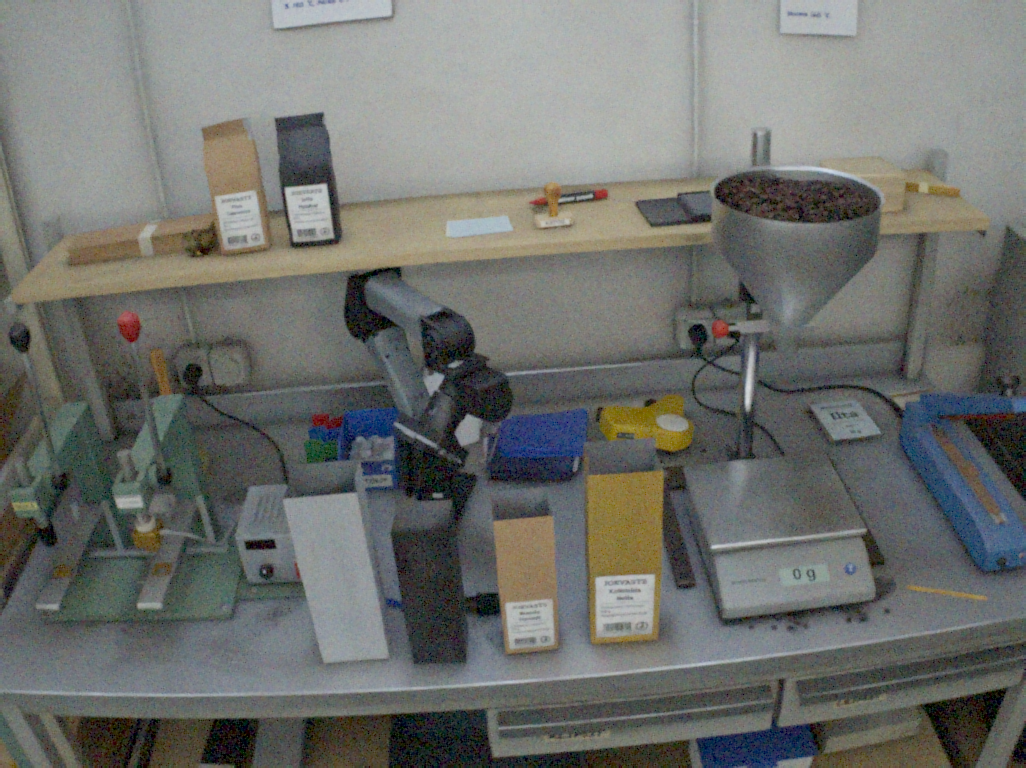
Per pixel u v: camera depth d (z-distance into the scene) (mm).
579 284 1859
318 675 1319
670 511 1582
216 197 1478
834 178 1309
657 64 1655
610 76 1663
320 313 1864
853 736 1825
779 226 1153
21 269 1715
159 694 1289
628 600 1300
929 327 1938
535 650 1337
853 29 1619
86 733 1916
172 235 1554
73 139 1662
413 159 1723
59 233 1690
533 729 1337
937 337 1951
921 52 1651
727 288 1876
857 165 1533
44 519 1306
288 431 1901
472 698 1304
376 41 1614
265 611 1441
